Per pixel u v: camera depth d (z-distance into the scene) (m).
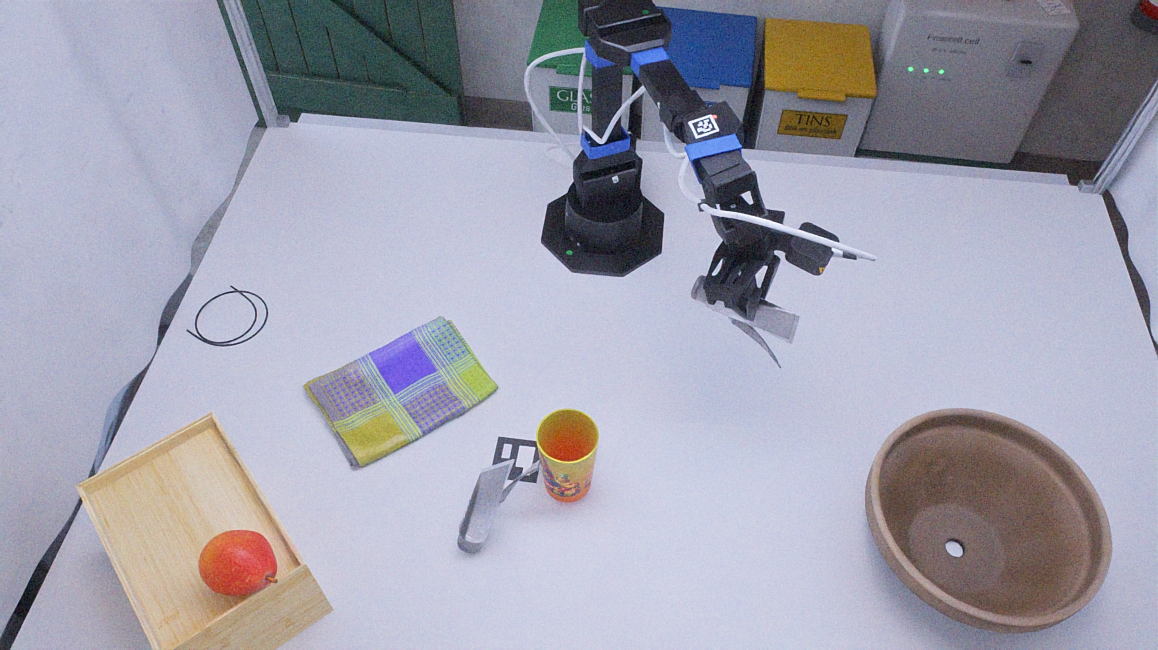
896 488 1.174
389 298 1.429
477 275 1.460
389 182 1.589
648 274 1.465
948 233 1.528
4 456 1.058
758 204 1.010
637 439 1.276
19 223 1.063
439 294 1.435
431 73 2.625
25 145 1.049
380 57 2.589
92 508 1.047
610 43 1.112
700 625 1.116
